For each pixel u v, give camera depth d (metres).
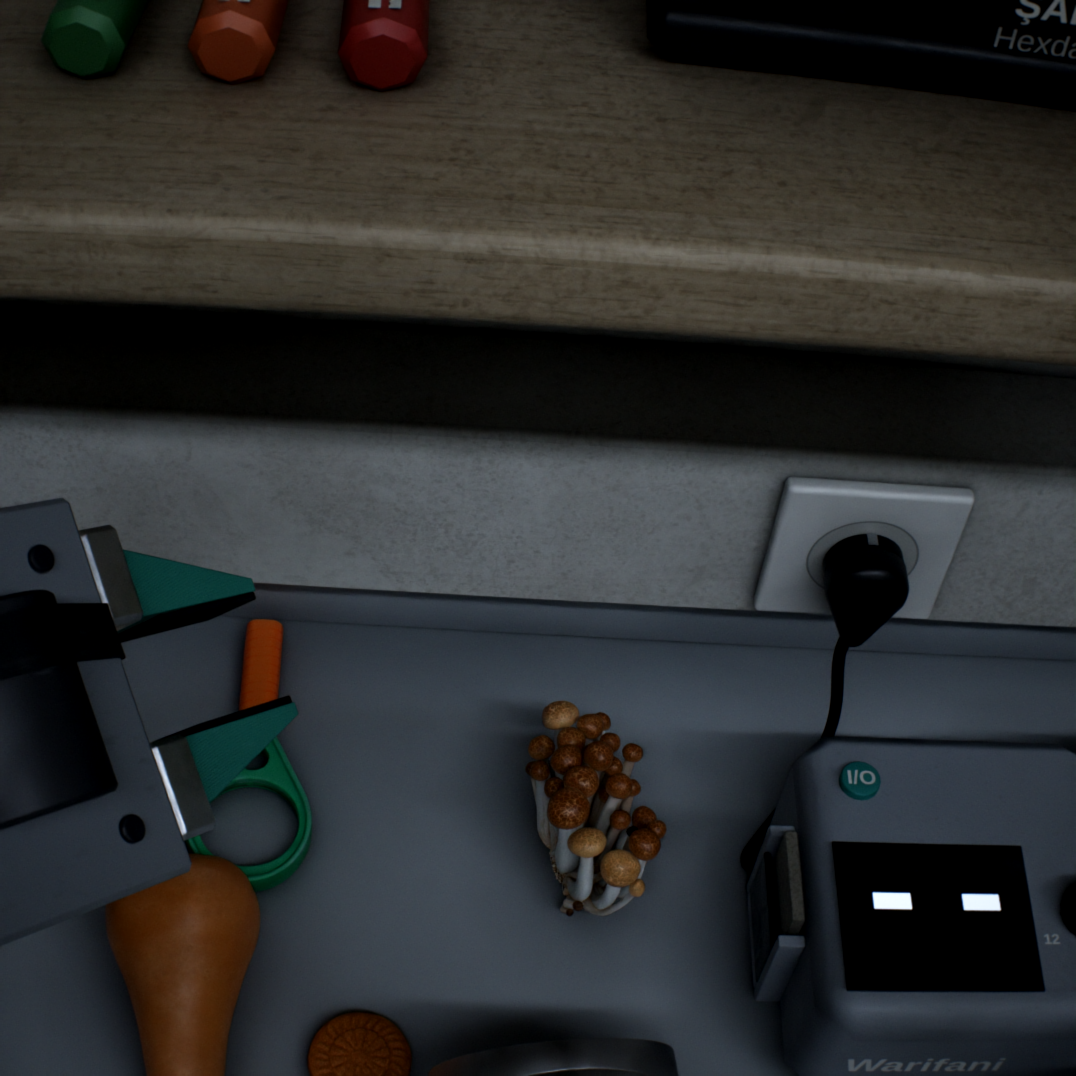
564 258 0.386
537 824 0.804
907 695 0.886
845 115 0.427
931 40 0.421
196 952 0.699
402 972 0.760
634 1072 0.636
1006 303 0.394
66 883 0.334
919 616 0.782
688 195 0.398
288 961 0.759
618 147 0.409
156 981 0.696
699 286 0.392
